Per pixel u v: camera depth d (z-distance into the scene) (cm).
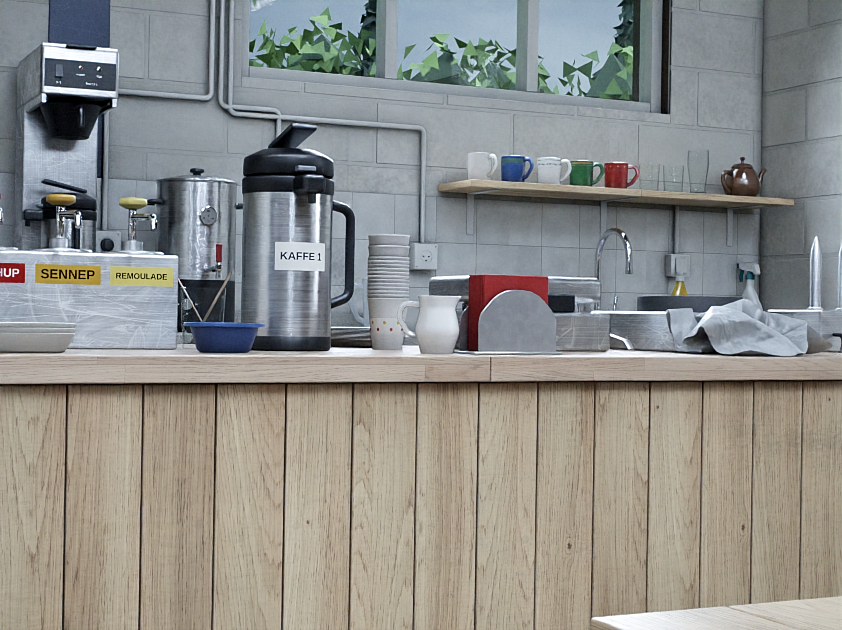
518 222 490.0
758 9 533.1
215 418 209.5
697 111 522.1
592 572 236.3
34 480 198.1
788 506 253.0
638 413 239.7
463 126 481.8
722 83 526.4
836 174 496.9
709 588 246.0
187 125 441.9
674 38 517.5
